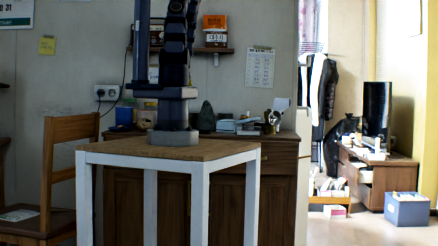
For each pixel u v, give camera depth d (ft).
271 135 7.880
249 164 6.563
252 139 7.661
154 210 7.178
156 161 5.510
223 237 7.755
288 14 8.772
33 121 9.051
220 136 7.674
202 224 5.347
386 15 19.342
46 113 9.033
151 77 8.919
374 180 15.021
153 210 7.156
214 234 7.757
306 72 21.066
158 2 8.834
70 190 9.111
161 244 7.796
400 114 17.046
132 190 7.755
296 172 7.484
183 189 7.726
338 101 22.124
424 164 14.668
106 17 8.882
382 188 15.028
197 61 8.880
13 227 7.142
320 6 23.949
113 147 5.790
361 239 12.536
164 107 6.083
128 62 8.922
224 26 8.552
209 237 7.742
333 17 21.887
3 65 9.003
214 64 8.831
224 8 8.803
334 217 14.539
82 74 8.963
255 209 6.583
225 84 8.890
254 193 6.559
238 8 8.795
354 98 22.091
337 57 21.998
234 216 7.727
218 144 6.324
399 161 14.923
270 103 8.885
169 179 7.704
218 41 8.591
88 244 5.957
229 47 8.845
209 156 5.402
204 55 8.869
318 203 16.445
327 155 20.882
